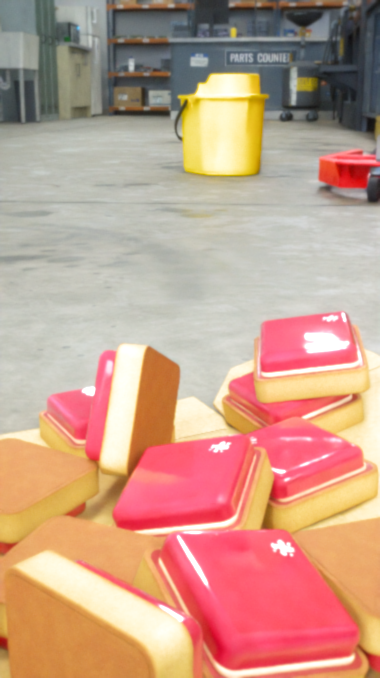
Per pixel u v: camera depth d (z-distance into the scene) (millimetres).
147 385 511
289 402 588
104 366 512
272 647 324
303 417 591
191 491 439
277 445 523
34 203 2068
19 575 306
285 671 332
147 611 280
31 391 739
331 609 351
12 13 9294
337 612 351
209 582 341
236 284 1163
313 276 1214
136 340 894
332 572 382
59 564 309
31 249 1436
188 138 2891
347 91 8123
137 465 484
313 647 334
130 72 12199
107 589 293
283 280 1188
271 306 1040
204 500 430
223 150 2773
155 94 12335
